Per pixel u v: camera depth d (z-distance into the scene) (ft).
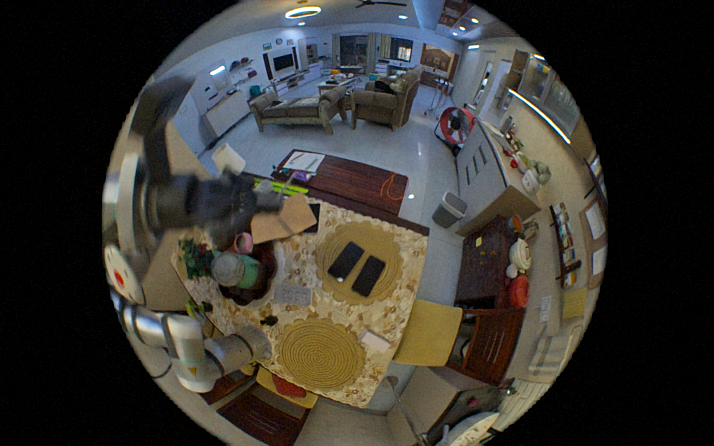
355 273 1.891
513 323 1.168
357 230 2.143
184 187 0.299
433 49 9.337
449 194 4.189
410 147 6.765
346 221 2.227
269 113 6.567
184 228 0.340
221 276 1.112
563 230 1.031
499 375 0.751
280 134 7.460
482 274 2.900
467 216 4.194
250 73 6.938
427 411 1.200
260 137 7.528
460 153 5.711
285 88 11.028
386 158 6.323
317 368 1.337
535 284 1.691
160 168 0.184
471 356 1.570
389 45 9.533
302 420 1.091
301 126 7.727
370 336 1.386
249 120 9.152
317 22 5.785
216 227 0.388
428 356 2.007
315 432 0.989
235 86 6.801
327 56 12.451
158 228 0.261
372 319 1.666
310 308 1.715
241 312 1.610
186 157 1.771
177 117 3.586
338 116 8.161
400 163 6.206
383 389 2.712
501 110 4.643
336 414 1.869
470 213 4.039
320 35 9.408
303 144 6.846
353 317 1.679
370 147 6.653
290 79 11.551
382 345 1.336
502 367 0.819
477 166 4.006
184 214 0.313
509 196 2.478
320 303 1.748
